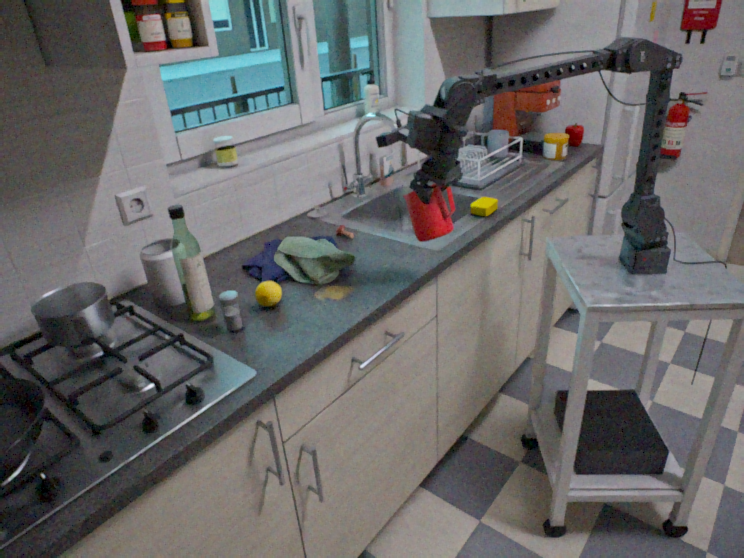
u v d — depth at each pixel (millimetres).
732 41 2696
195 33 997
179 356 1070
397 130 1162
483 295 1722
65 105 1122
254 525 1092
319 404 1162
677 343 2480
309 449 1138
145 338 1137
